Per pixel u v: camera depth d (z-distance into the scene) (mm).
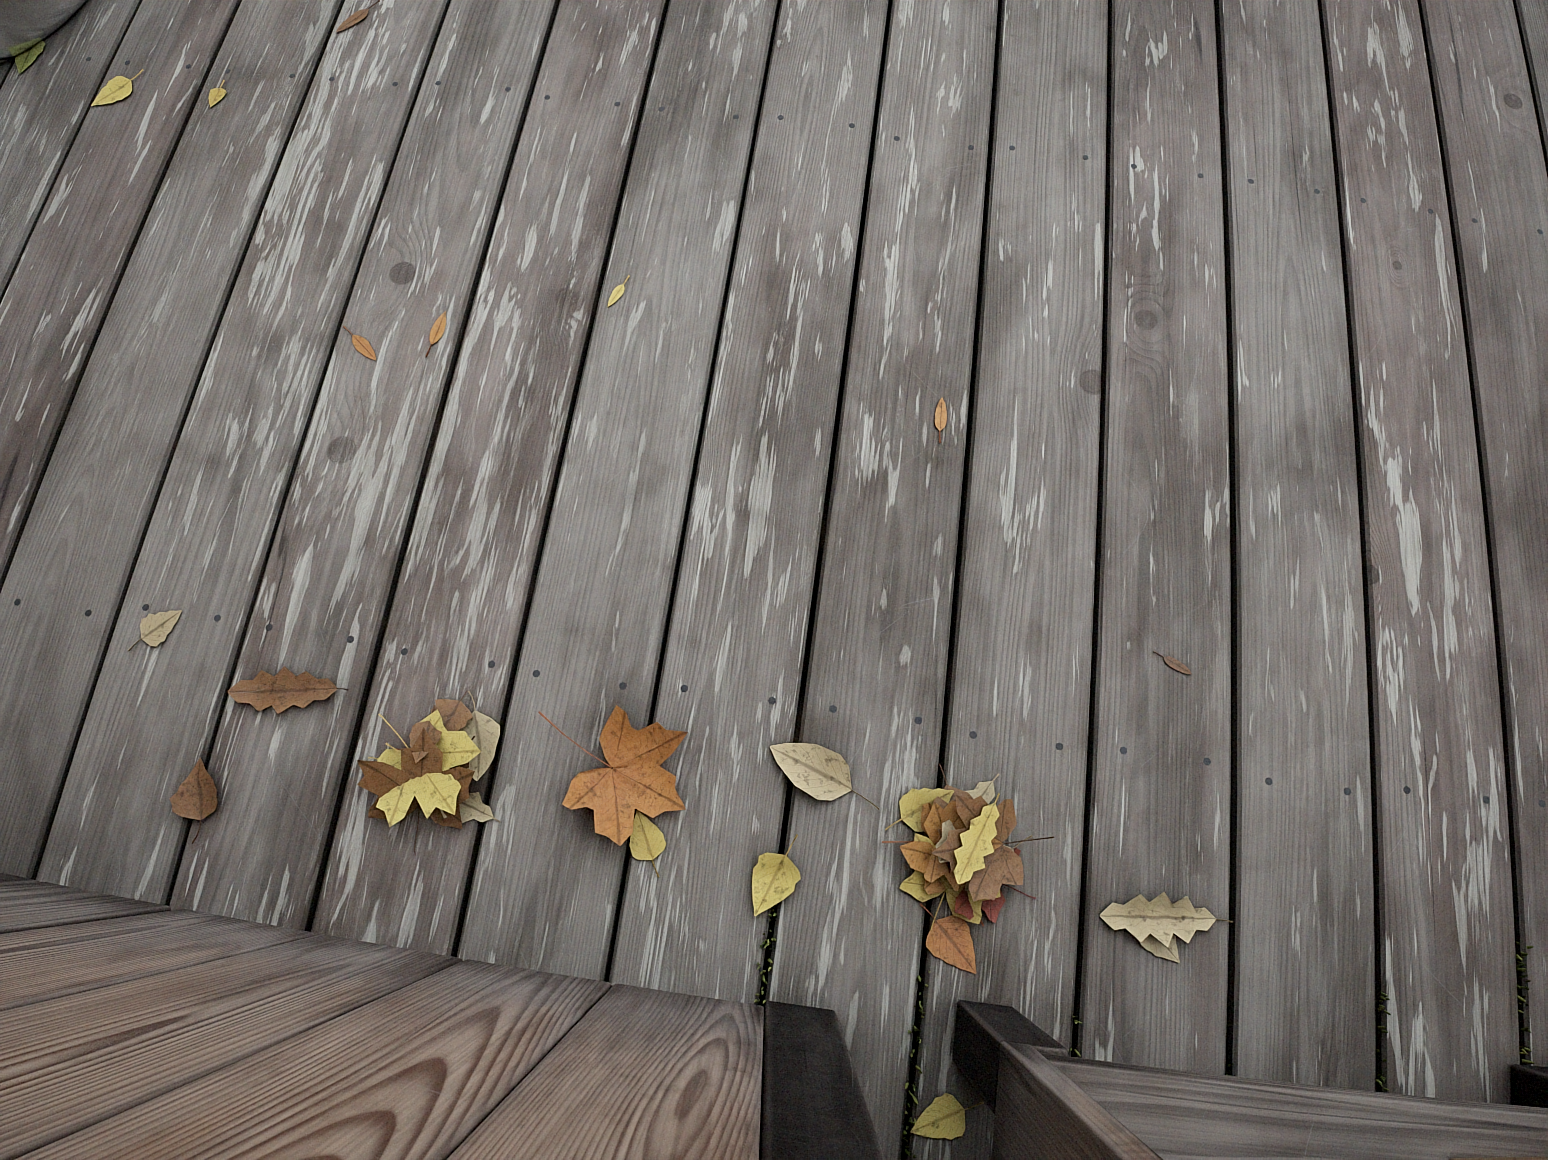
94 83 893
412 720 709
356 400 787
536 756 702
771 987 655
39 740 703
